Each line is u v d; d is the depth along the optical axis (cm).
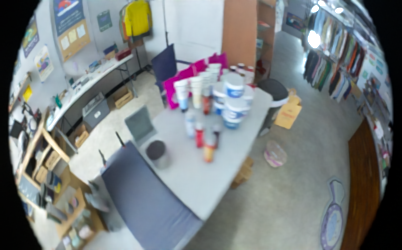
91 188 49.9
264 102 93.2
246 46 117.4
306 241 68.9
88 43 134.4
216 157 66.6
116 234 38.1
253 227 96.7
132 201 50.2
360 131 89.0
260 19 175.3
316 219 81.5
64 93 114.3
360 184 51.6
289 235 81.8
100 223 34.2
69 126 155.2
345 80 154.9
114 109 199.3
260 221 99.5
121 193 51.8
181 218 47.5
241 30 109.9
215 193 55.1
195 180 59.2
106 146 152.2
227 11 105.3
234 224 101.1
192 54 174.5
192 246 88.4
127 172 59.4
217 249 86.1
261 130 152.6
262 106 90.4
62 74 109.4
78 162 129.2
